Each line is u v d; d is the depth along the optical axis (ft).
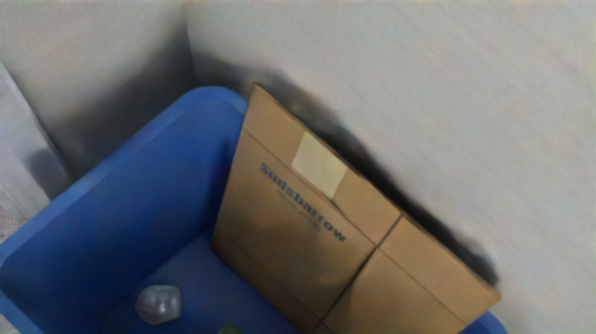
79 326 3.811
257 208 3.512
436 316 3.076
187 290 4.162
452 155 2.426
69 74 3.048
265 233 3.626
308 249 3.439
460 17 1.885
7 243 2.989
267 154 3.134
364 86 2.534
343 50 2.461
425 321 3.160
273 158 3.123
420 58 2.155
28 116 2.950
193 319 4.125
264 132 3.038
